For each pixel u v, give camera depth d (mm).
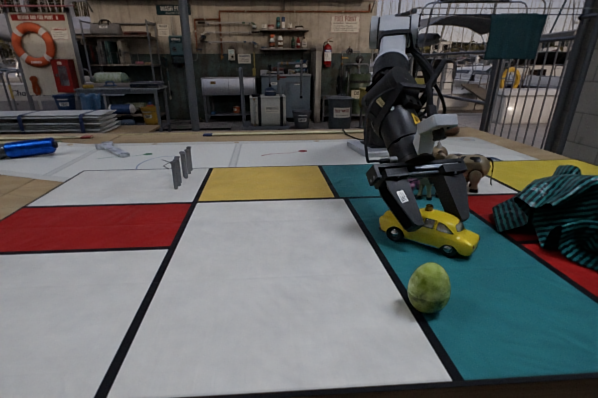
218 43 6617
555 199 465
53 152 997
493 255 471
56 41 6381
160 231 543
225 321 352
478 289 400
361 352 314
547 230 497
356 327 344
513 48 2522
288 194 694
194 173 830
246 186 740
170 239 518
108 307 373
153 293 396
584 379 291
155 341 327
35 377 290
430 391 283
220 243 506
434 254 474
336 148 1070
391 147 515
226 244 503
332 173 825
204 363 303
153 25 6432
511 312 363
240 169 859
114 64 6150
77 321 353
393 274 430
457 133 1246
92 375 291
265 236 526
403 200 467
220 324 348
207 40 6585
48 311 367
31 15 6201
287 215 598
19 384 283
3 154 951
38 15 6209
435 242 469
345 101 5044
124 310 368
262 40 6648
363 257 468
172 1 6308
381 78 546
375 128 547
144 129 2440
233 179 785
